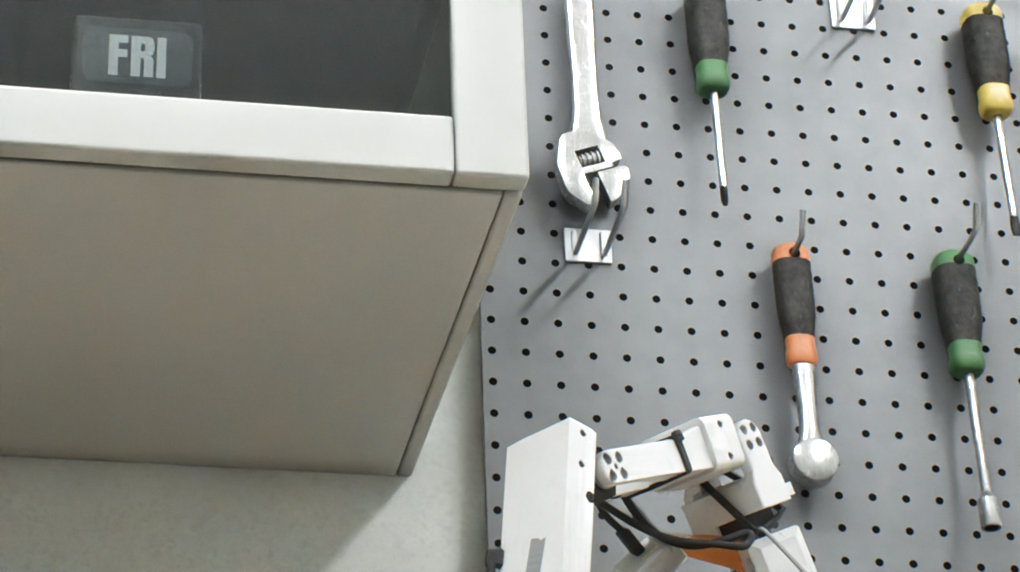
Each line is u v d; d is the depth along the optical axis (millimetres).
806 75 2273
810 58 2282
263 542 2026
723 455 1733
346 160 1682
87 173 1685
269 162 1676
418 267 1790
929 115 2271
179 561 2010
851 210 2214
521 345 2112
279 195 1710
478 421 2100
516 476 1665
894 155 2246
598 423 2089
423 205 1722
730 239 2185
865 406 2128
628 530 1743
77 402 1954
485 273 1798
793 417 2115
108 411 1967
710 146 2225
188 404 1959
